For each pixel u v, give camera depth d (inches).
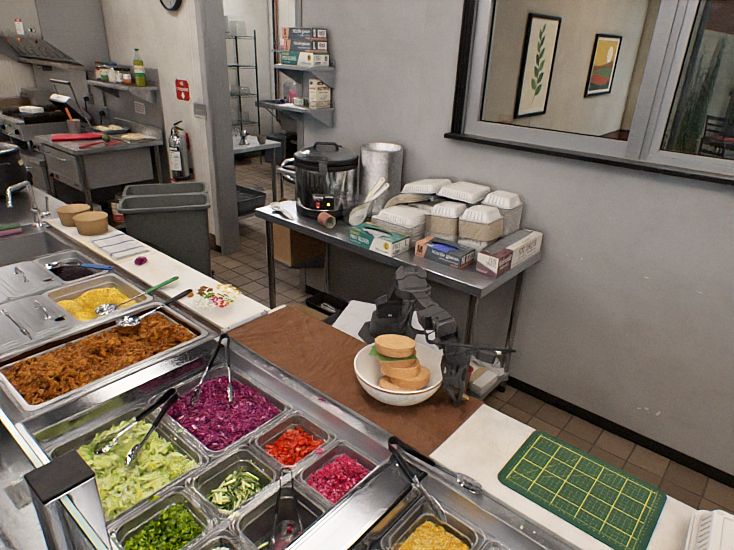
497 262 88.01
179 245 121.71
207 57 154.74
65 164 174.16
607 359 100.49
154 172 196.93
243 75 304.93
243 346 62.79
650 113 84.43
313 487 47.32
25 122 199.61
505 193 100.65
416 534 43.80
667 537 39.72
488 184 106.32
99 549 16.53
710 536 36.43
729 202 80.13
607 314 97.90
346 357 60.55
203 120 166.11
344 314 80.18
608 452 99.23
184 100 169.88
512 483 43.92
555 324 105.59
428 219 100.19
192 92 165.59
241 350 62.19
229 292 72.55
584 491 43.40
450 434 49.27
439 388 55.75
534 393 113.58
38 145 197.34
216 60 156.47
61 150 174.39
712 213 82.03
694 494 90.47
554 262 101.84
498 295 112.51
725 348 86.41
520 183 101.69
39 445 45.95
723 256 82.75
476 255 95.60
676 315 89.94
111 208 198.85
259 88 316.07
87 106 218.37
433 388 49.88
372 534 40.31
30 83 246.14
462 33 99.76
